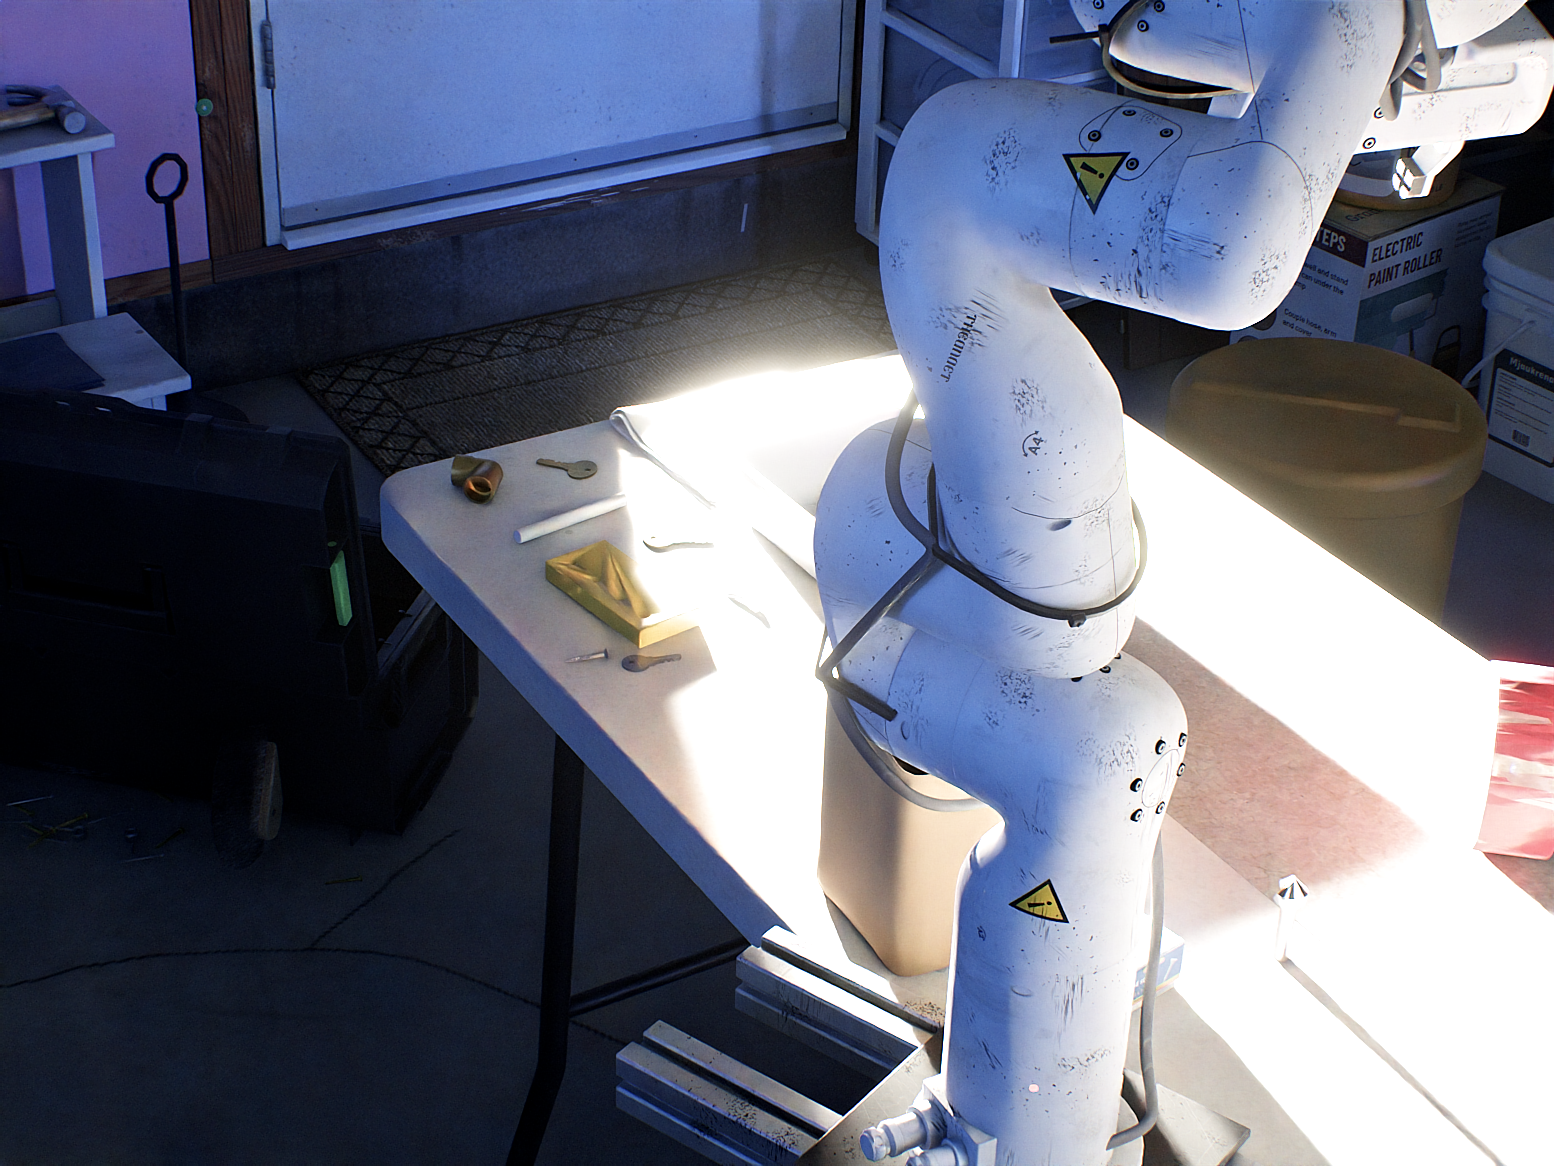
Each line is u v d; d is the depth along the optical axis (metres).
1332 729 1.918
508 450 2.230
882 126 4.193
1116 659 1.316
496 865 2.975
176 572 2.713
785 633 2.004
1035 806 1.307
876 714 1.357
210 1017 2.746
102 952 2.828
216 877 2.942
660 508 2.156
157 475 2.645
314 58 3.751
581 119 4.019
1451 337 3.911
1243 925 1.726
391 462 3.725
